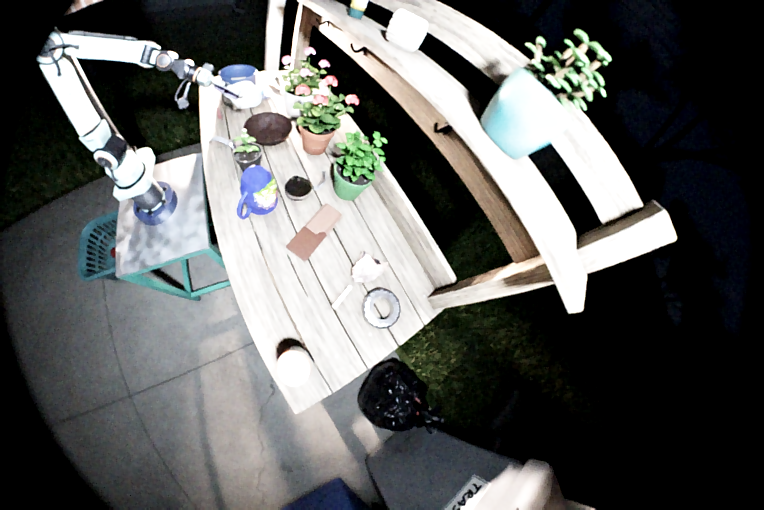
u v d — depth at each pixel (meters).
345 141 0.736
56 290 0.430
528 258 0.338
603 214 0.202
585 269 0.216
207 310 0.947
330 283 0.499
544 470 0.308
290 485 0.656
